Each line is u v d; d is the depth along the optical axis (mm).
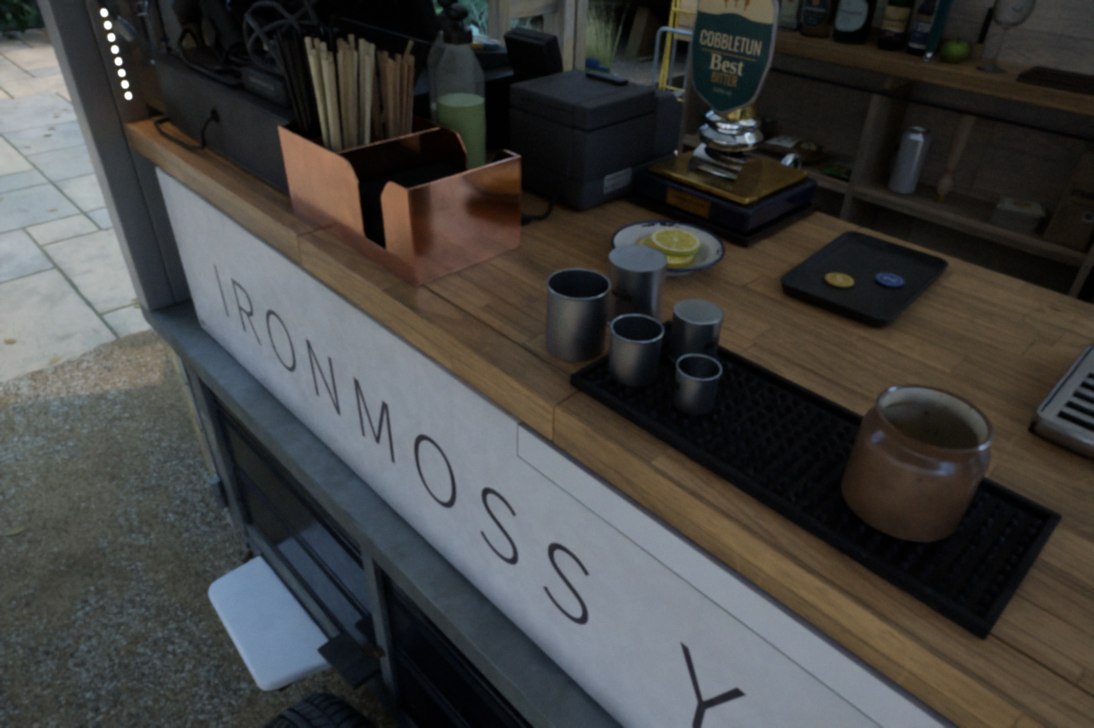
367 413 865
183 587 2064
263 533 1616
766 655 507
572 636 705
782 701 514
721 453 537
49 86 6154
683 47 5098
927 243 2019
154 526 2244
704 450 540
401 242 722
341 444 972
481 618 801
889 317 701
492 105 1026
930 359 652
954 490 433
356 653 1318
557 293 606
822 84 2061
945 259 816
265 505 1495
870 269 785
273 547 1610
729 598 512
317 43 736
